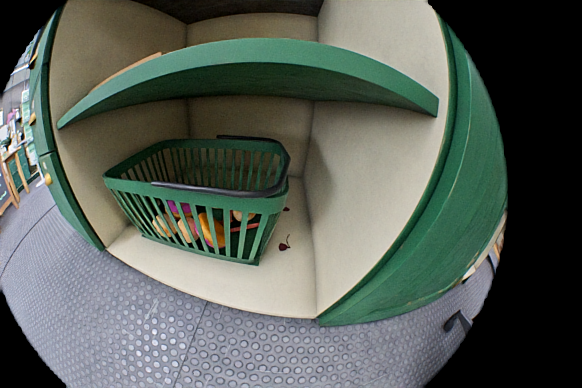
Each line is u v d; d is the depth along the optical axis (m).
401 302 0.154
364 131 0.186
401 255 0.098
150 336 0.249
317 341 0.258
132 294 0.340
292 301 0.273
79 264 0.358
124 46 0.234
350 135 0.238
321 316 0.235
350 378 0.135
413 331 0.156
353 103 0.215
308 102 0.557
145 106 0.423
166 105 0.526
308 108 0.571
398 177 0.112
